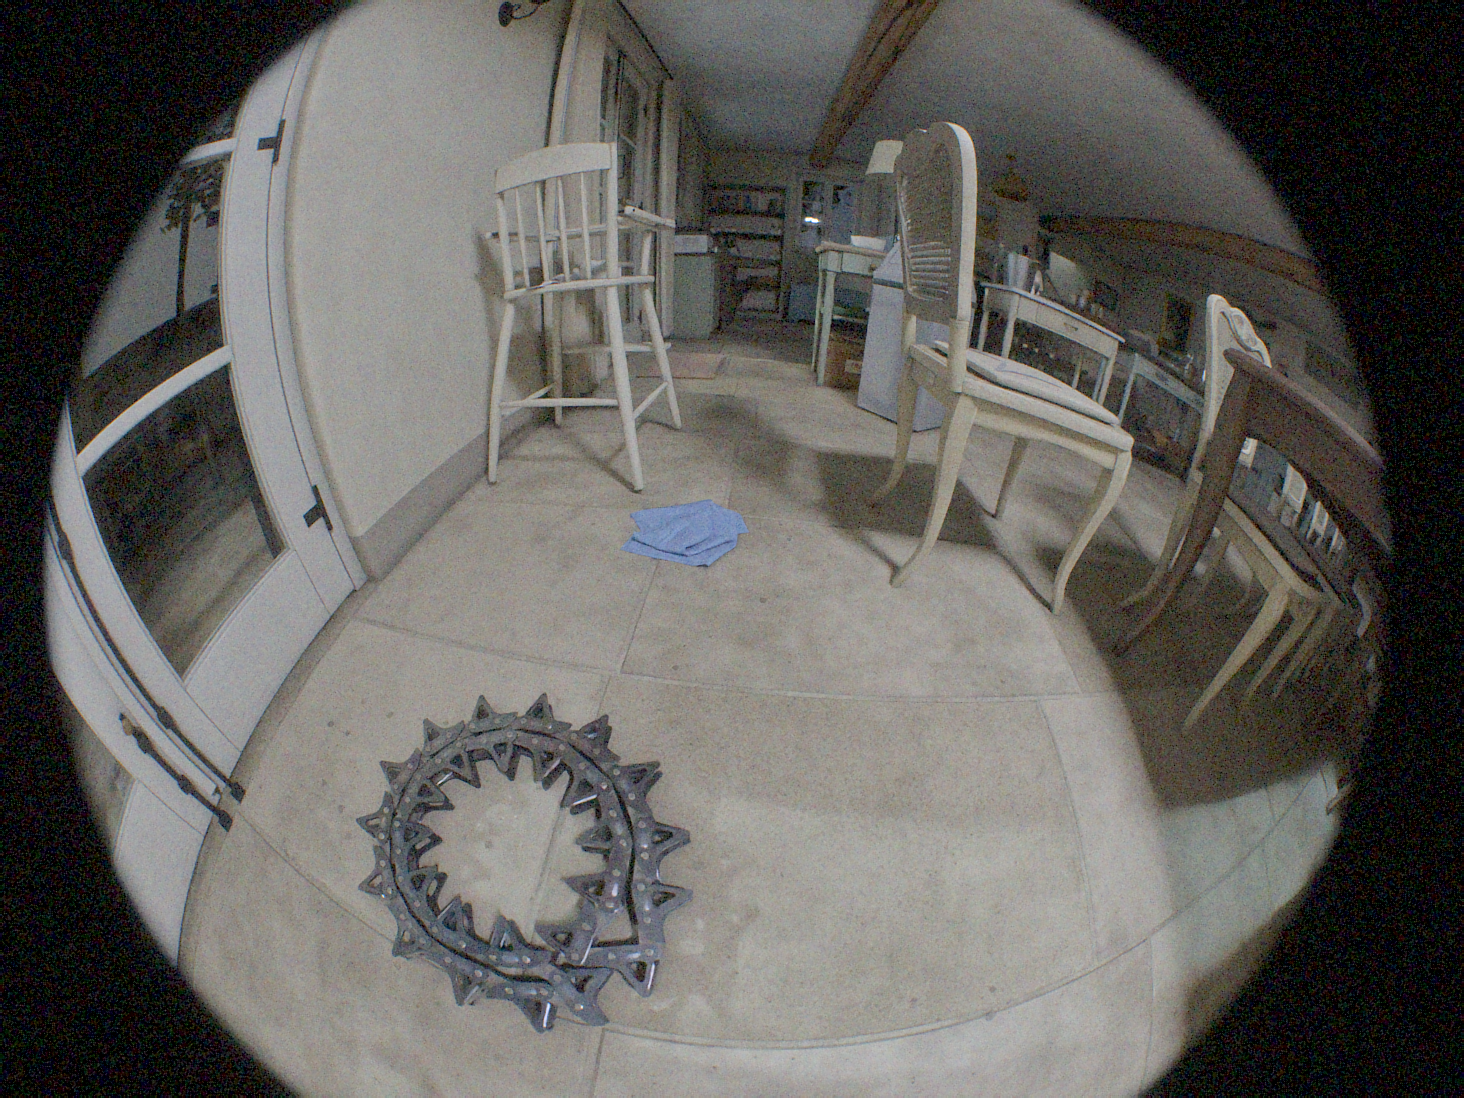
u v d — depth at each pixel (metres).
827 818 0.508
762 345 3.102
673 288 2.994
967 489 1.303
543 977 0.295
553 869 0.432
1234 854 0.223
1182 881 0.263
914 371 0.874
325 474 0.653
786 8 0.740
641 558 0.934
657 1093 0.201
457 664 0.676
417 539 0.967
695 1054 0.252
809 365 2.599
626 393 1.015
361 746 0.511
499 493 1.155
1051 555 1.024
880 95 1.667
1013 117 1.253
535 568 0.895
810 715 0.643
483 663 0.685
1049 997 0.226
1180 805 0.384
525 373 1.394
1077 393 0.641
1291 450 0.186
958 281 0.510
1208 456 0.412
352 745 0.508
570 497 1.135
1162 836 0.355
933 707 0.647
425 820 0.447
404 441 0.857
